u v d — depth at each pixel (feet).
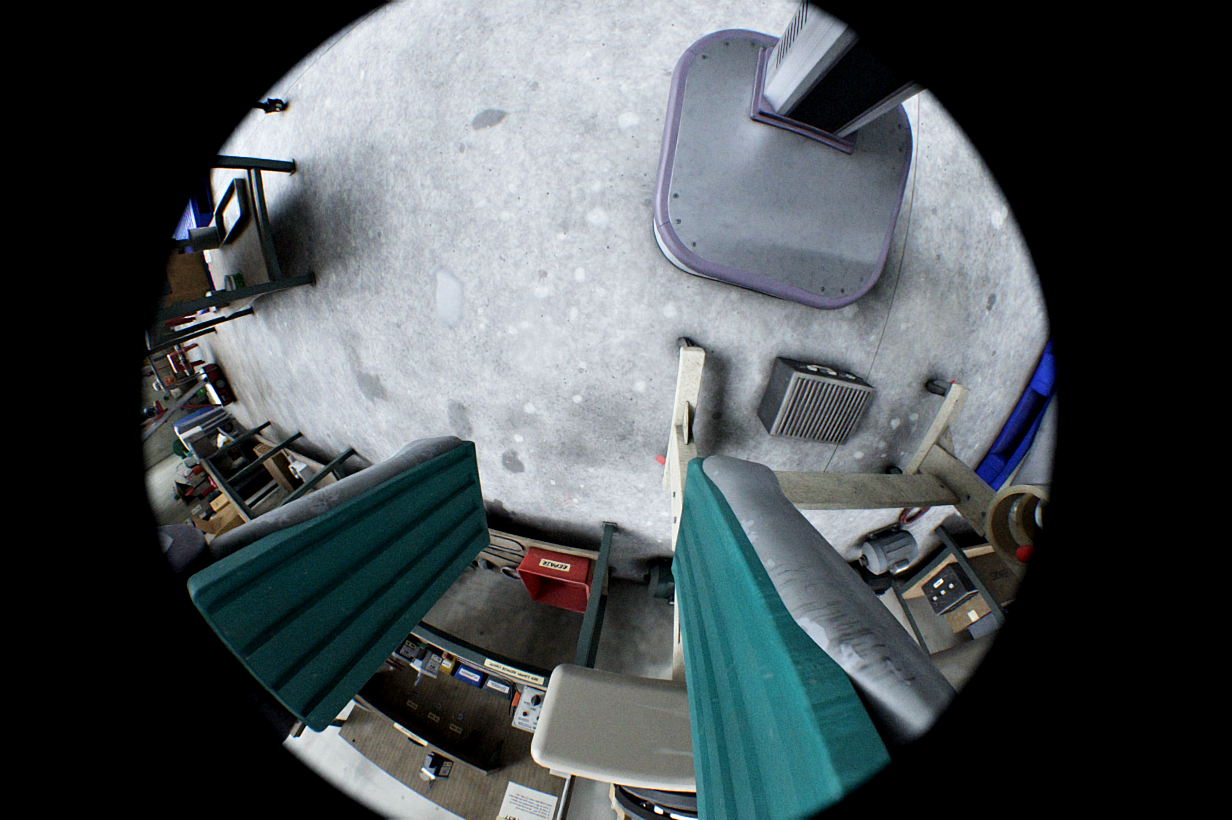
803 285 1.167
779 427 2.067
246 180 1.352
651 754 0.167
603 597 3.993
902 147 0.621
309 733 1.468
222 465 6.519
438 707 2.328
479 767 1.559
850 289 1.096
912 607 2.883
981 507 1.087
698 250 1.219
